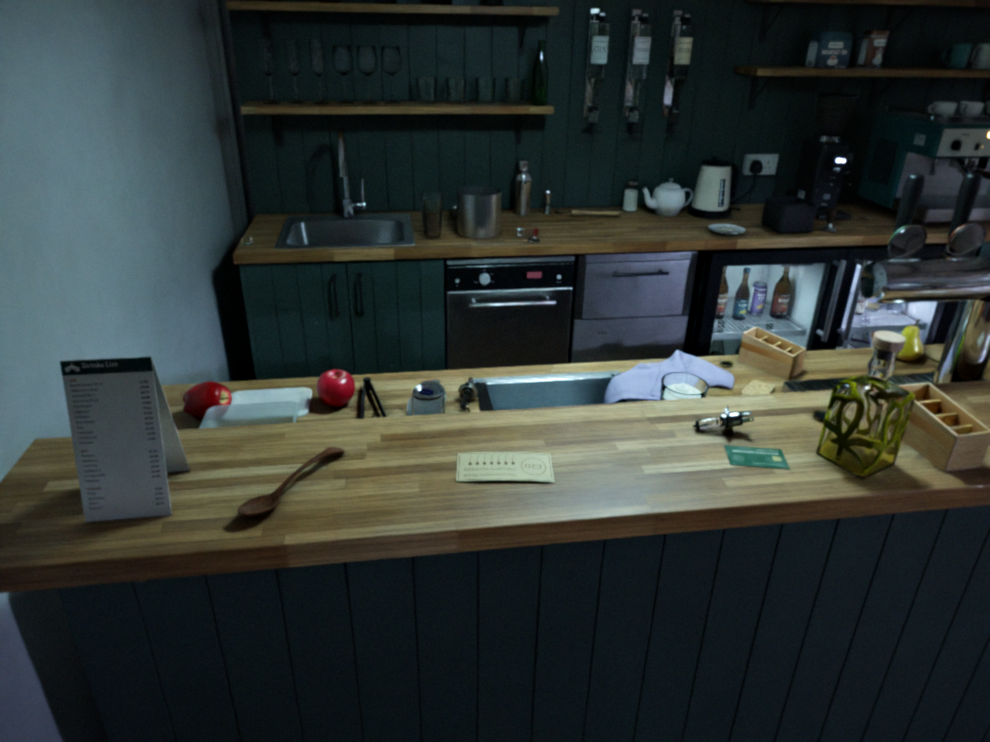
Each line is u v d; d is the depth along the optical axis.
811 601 1.358
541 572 1.221
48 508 0.933
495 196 2.622
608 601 1.276
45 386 1.328
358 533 0.898
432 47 2.758
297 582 1.151
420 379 1.628
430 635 1.248
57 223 1.416
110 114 1.716
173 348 2.116
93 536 0.885
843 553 1.312
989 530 1.345
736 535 1.251
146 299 1.893
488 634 1.268
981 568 1.389
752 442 1.107
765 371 1.694
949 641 1.476
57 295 1.400
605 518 0.936
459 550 0.922
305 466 0.993
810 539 1.283
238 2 2.423
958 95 3.164
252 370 3.291
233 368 2.886
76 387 0.872
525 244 2.607
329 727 1.313
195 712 1.245
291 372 2.694
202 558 0.867
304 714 1.288
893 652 1.468
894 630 1.434
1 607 1.139
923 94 3.138
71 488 0.972
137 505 0.914
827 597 1.359
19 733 1.173
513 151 2.980
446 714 1.345
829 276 2.853
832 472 1.037
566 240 2.662
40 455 1.043
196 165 2.486
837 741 1.575
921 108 3.165
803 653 1.423
